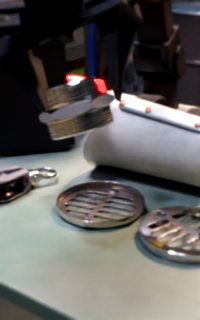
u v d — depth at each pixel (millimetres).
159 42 861
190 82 2520
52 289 511
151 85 925
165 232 582
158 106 678
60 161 798
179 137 650
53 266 546
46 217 641
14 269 543
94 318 471
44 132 812
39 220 634
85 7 488
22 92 780
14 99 781
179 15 2446
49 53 767
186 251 547
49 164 788
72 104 446
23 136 807
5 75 765
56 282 521
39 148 820
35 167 779
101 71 3600
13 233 608
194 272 532
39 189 712
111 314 476
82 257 560
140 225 597
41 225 624
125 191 693
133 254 564
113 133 691
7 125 794
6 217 643
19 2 2335
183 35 2461
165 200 676
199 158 639
